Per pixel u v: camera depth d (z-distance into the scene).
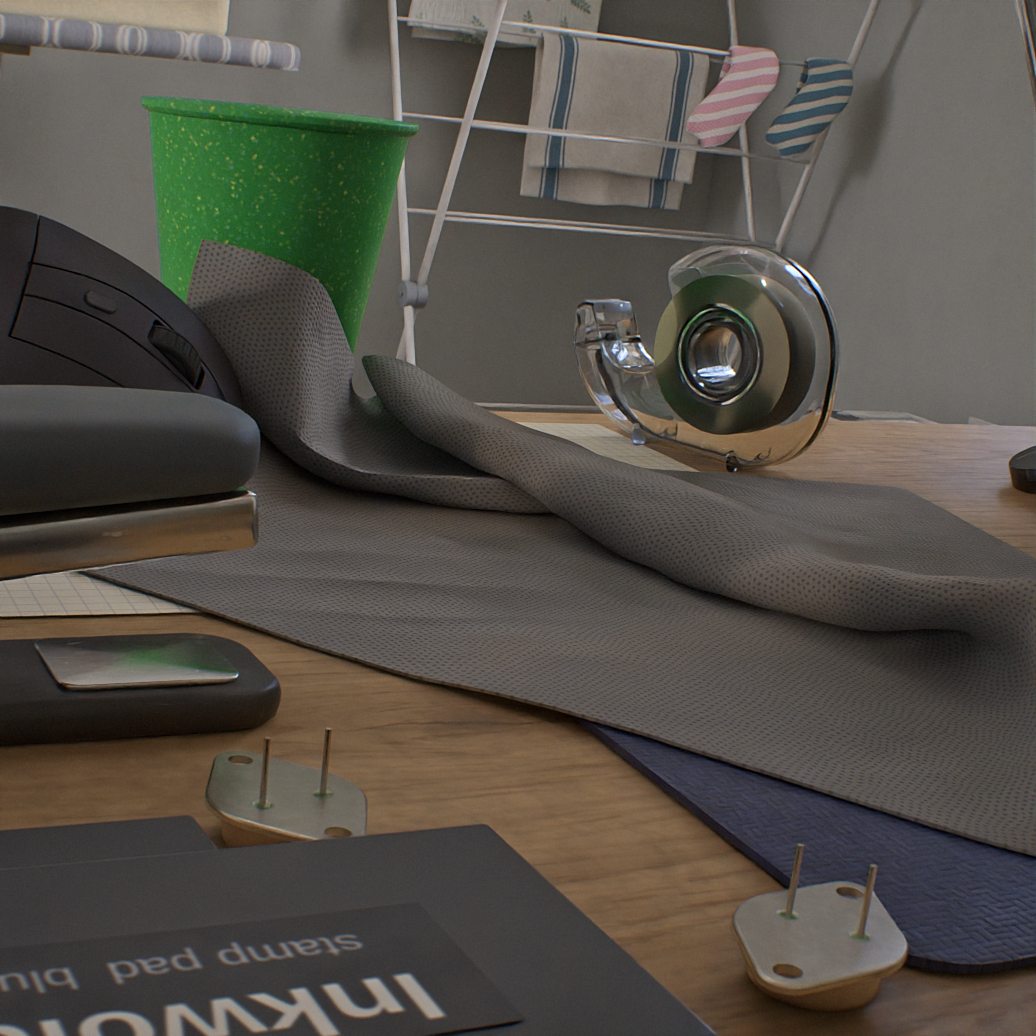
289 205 0.499
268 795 0.270
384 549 0.444
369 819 0.287
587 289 2.876
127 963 0.196
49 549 0.300
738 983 0.246
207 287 0.488
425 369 2.788
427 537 0.460
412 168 2.690
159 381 0.453
